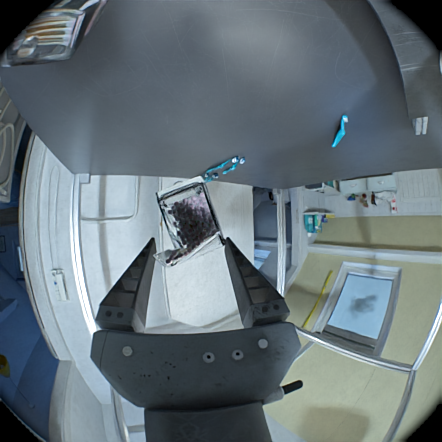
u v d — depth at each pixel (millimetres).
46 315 589
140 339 71
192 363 65
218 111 276
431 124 111
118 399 373
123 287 114
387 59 63
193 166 601
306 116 271
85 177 500
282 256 1079
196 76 180
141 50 113
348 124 263
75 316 750
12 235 1421
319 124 291
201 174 714
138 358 61
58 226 726
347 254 1638
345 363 832
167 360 64
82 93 147
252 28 96
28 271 574
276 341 79
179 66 156
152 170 603
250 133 365
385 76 95
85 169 463
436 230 812
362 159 434
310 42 99
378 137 271
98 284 868
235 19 84
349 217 2063
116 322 79
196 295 1066
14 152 437
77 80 117
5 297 898
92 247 857
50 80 84
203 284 1105
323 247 1890
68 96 137
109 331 71
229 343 77
